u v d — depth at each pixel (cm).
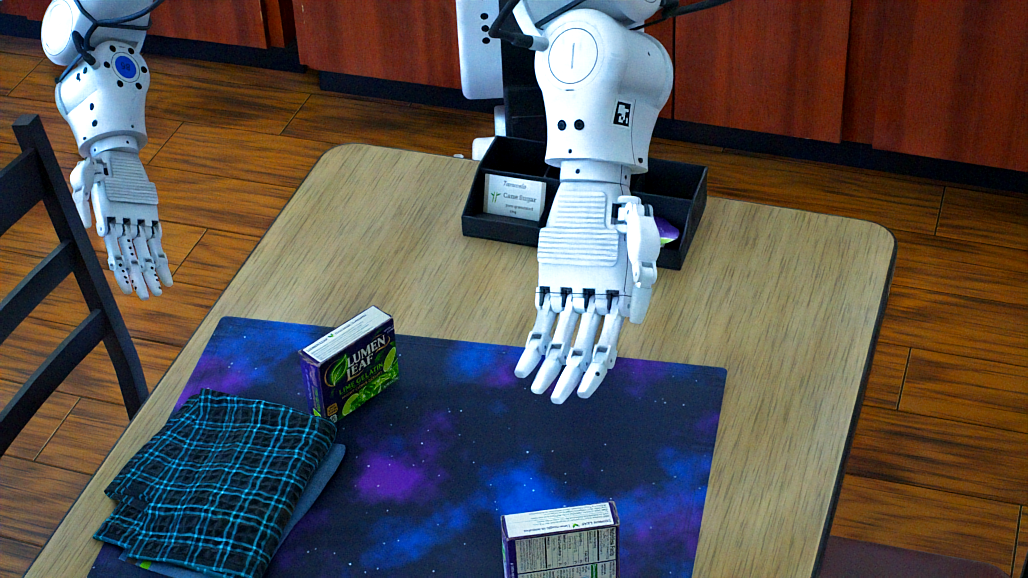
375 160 179.0
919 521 236.7
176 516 136.0
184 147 317.4
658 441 144.3
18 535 240.0
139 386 187.7
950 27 272.1
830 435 144.2
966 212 293.3
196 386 151.7
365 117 323.1
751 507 138.0
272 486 137.2
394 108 325.2
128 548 135.5
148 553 134.3
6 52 348.8
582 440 144.7
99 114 188.5
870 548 168.6
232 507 135.5
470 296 160.6
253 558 132.7
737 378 150.4
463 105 323.2
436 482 141.4
